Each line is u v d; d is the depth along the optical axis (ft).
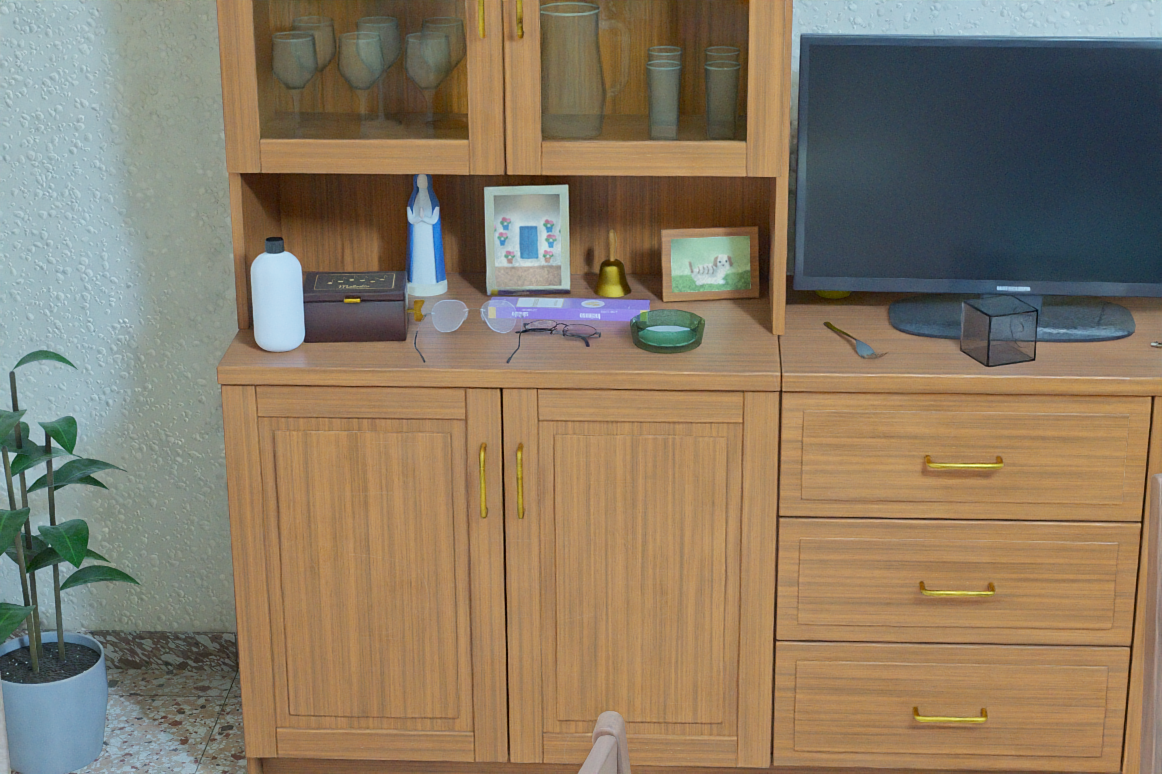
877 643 11.103
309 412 10.824
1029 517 10.822
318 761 11.664
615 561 11.018
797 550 10.942
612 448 10.815
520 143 10.757
